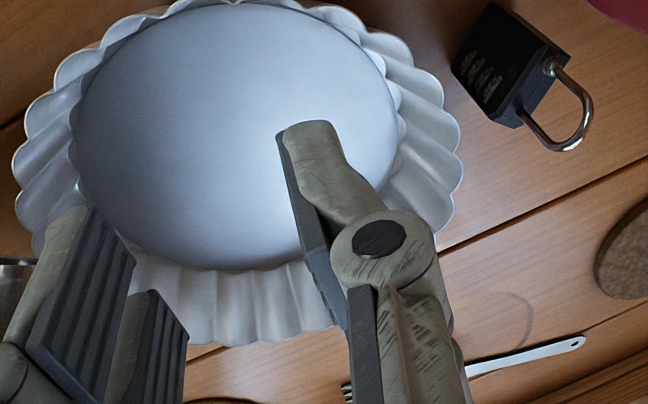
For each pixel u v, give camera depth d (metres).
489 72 0.175
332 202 0.092
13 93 0.173
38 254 0.178
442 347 0.070
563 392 0.394
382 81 0.194
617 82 0.217
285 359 0.302
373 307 0.071
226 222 0.224
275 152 0.206
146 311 0.134
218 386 0.308
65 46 0.167
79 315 0.101
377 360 0.064
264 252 0.240
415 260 0.075
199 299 0.235
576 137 0.142
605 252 0.285
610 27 0.199
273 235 0.234
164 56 0.173
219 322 0.230
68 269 0.104
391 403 0.058
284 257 0.244
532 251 0.280
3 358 0.085
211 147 0.199
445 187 0.195
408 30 0.186
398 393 0.059
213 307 0.233
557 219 0.267
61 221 0.118
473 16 0.187
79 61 0.150
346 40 0.181
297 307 0.236
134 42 0.168
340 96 0.195
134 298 0.138
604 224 0.277
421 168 0.205
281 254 0.242
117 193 0.205
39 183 0.174
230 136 0.198
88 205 0.123
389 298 0.071
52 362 0.089
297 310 0.235
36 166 0.166
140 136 0.191
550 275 0.297
